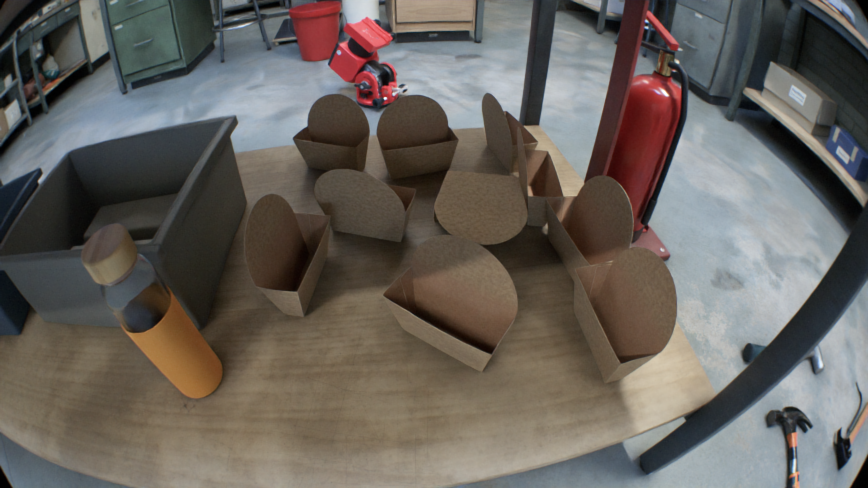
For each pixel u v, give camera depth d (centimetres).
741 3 129.0
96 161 57.3
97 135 145.2
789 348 26.3
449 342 43.1
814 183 122.4
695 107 165.0
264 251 47.5
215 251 53.8
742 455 50.0
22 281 37.6
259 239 46.5
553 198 58.6
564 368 45.5
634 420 39.7
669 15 241.6
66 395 36.9
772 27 137.3
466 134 87.0
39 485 35.1
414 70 175.8
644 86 66.3
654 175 74.8
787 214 103.5
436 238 43.9
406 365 46.1
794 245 91.6
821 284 22.6
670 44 60.3
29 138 163.3
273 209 49.9
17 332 41.3
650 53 234.8
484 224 56.9
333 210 59.1
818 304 22.9
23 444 27.3
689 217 100.1
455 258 43.7
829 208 108.7
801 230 97.2
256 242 45.8
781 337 27.6
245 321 49.9
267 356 46.2
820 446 44.4
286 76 175.4
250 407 40.9
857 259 17.9
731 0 131.1
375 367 45.8
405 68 178.0
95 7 230.7
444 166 75.3
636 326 43.0
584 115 144.8
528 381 44.4
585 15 317.7
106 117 161.2
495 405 42.3
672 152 68.6
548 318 51.1
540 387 43.8
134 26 159.9
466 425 40.5
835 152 103.2
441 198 59.9
